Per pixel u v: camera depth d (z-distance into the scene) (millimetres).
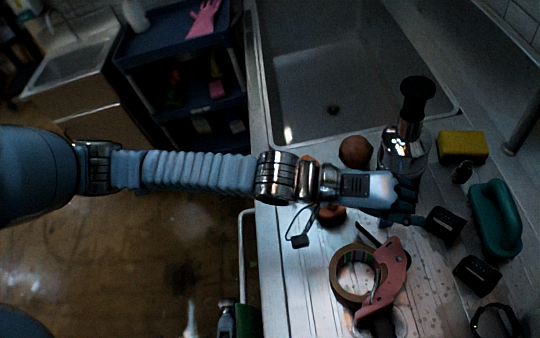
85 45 1317
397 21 981
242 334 551
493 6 606
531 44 525
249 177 428
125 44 1203
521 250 476
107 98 1288
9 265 1729
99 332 1402
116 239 1702
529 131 587
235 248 1542
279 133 1004
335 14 1356
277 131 948
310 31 1410
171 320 1386
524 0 509
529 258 503
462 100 736
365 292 531
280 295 551
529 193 568
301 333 512
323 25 1393
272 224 637
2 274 1698
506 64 587
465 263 470
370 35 1287
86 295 1529
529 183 580
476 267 458
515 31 556
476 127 683
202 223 1662
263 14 1322
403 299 512
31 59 3510
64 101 1264
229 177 430
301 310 534
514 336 415
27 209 303
